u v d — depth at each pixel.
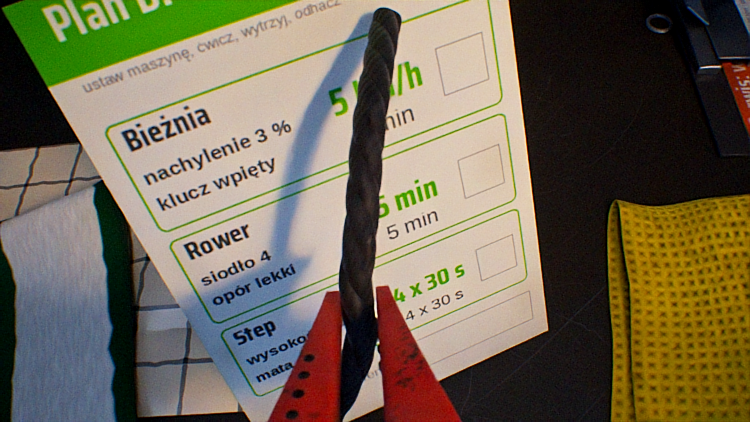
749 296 0.279
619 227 0.309
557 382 0.272
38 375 0.285
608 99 0.356
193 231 0.198
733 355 0.264
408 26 0.188
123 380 0.276
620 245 0.304
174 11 0.164
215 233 0.201
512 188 0.235
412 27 0.189
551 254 0.306
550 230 0.314
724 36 0.358
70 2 0.154
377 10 0.170
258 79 0.181
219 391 0.284
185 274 0.205
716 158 0.327
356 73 0.190
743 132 0.331
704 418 0.252
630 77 0.363
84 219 0.312
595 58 0.374
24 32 0.154
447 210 0.229
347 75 0.189
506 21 0.199
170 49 0.168
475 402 0.271
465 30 0.195
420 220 0.227
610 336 0.281
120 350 0.284
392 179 0.214
